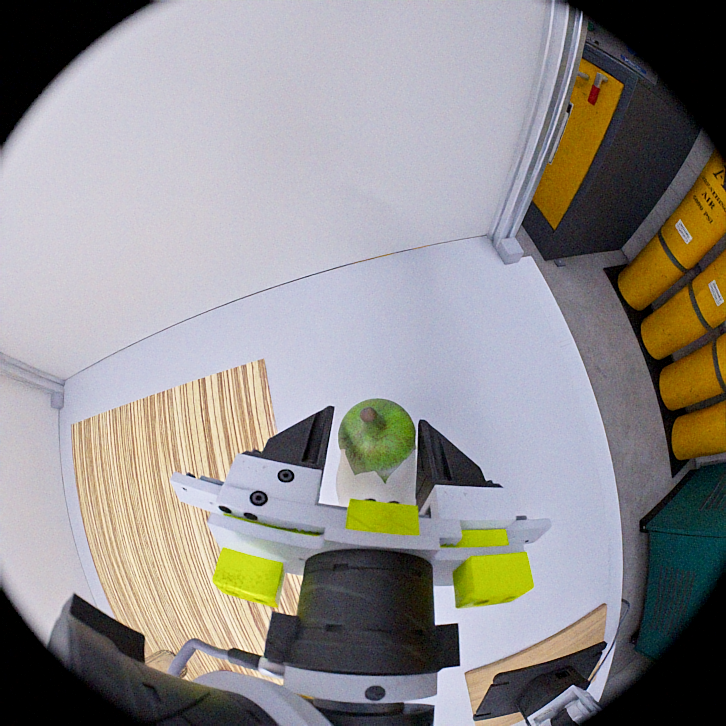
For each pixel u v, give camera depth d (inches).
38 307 9.26
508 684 7.69
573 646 8.04
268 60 5.01
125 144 5.58
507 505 5.14
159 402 15.12
